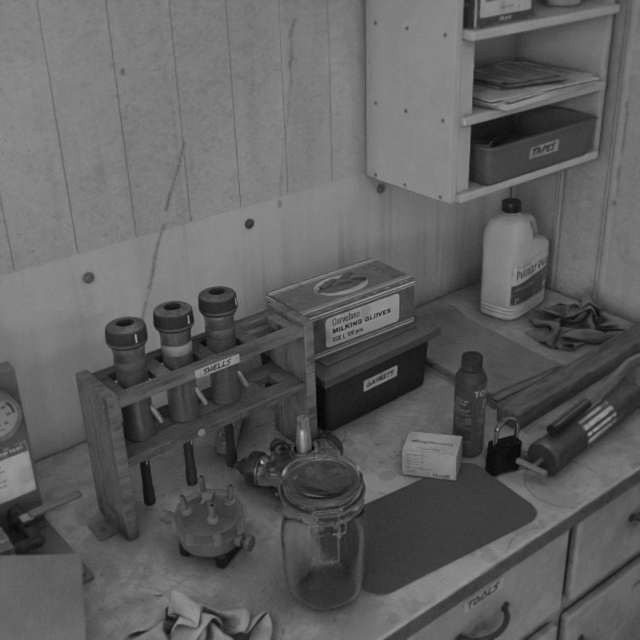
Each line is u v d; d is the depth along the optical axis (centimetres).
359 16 161.2
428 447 142.4
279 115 157.7
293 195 165.9
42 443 150.6
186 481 144.4
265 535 132.4
